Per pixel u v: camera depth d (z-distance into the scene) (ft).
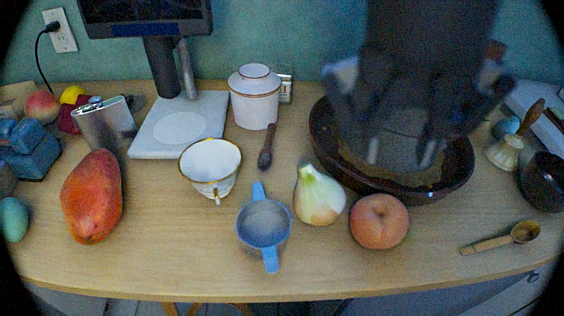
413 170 1.456
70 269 1.028
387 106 0.600
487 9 0.356
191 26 1.135
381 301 1.673
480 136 1.741
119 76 2.218
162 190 1.386
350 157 1.542
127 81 2.205
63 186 1.060
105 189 1.085
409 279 1.098
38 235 1.120
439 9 0.361
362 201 1.150
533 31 2.030
